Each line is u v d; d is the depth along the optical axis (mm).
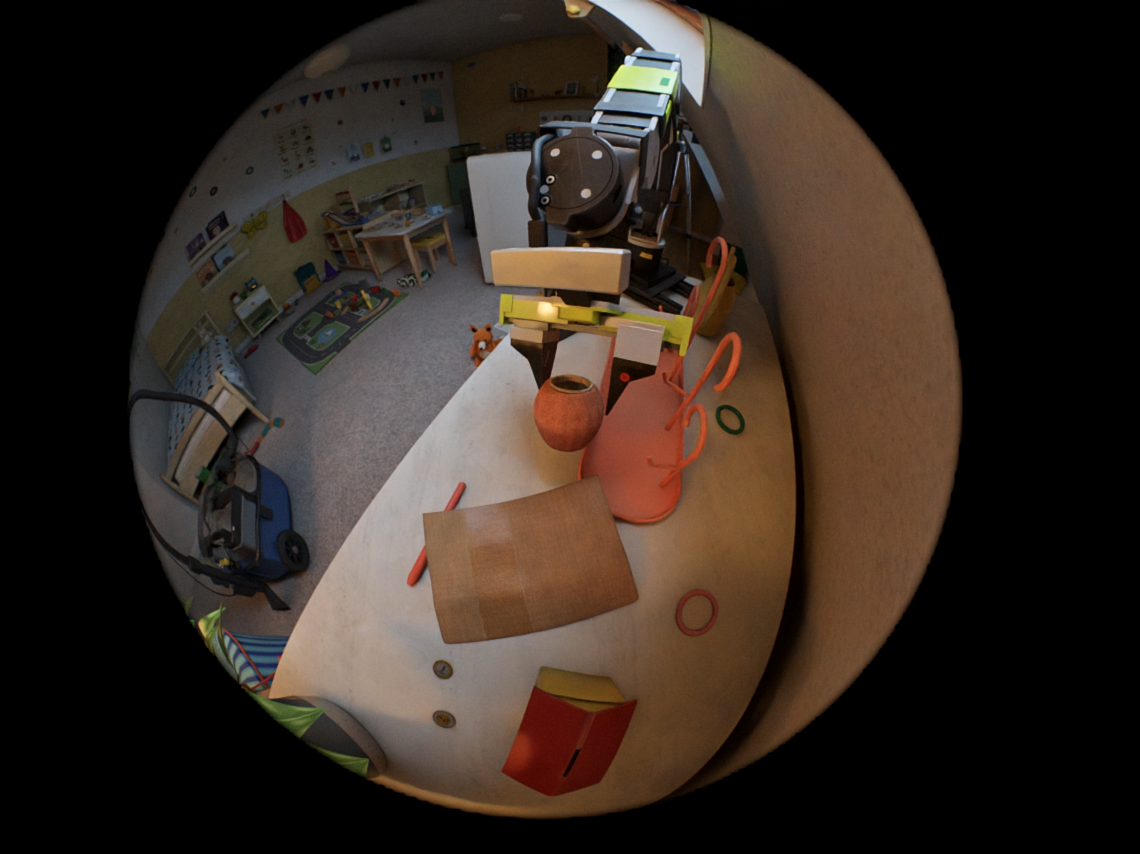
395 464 927
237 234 1013
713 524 256
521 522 265
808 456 303
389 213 1772
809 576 185
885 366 72
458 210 3392
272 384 1217
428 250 1746
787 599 255
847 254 89
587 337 453
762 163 180
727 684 134
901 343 50
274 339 1550
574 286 142
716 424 340
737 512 261
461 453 320
